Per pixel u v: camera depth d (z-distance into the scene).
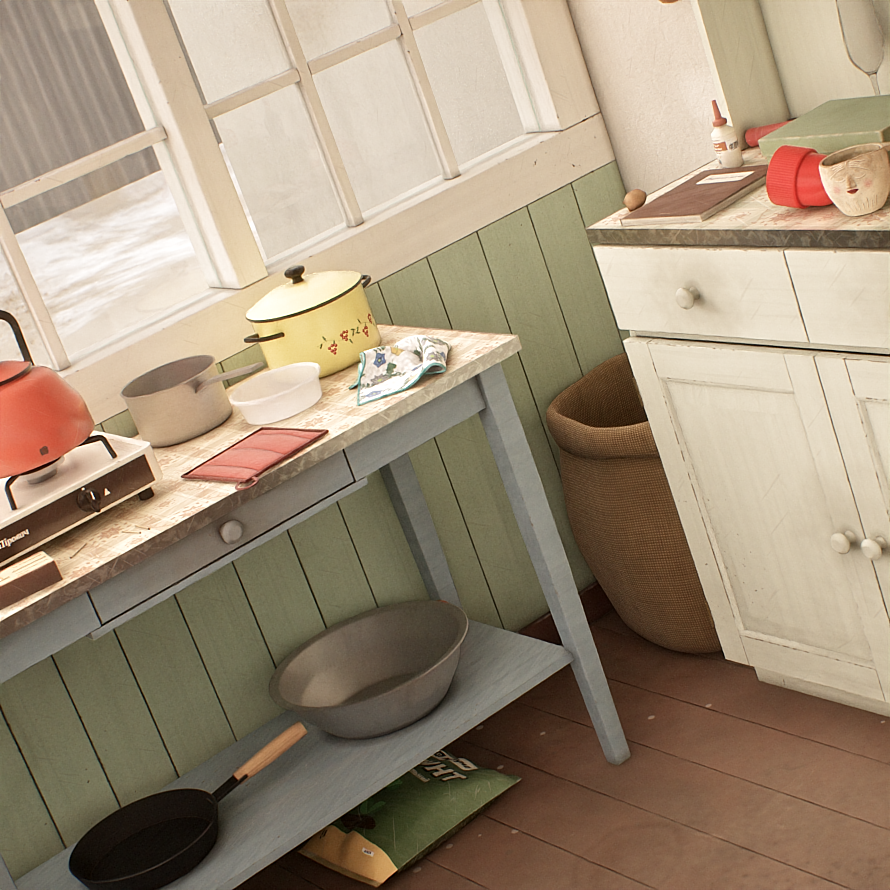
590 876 3.014
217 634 3.364
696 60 3.447
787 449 2.951
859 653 3.058
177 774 3.354
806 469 2.943
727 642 3.322
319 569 3.467
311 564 3.456
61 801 3.230
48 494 2.823
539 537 3.139
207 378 3.090
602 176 3.736
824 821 2.948
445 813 3.223
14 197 3.123
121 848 3.094
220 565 2.828
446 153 3.580
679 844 3.016
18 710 3.170
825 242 2.682
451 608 3.289
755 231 2.784
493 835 3.216
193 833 3.062
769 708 3.306
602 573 3.632
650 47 3.525
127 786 3.297
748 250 2.806
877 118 2.828
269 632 3.422
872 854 2.834
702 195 3.006
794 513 3.011
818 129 2.881
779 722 3.254
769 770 3.128
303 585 3.452
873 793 2.975
